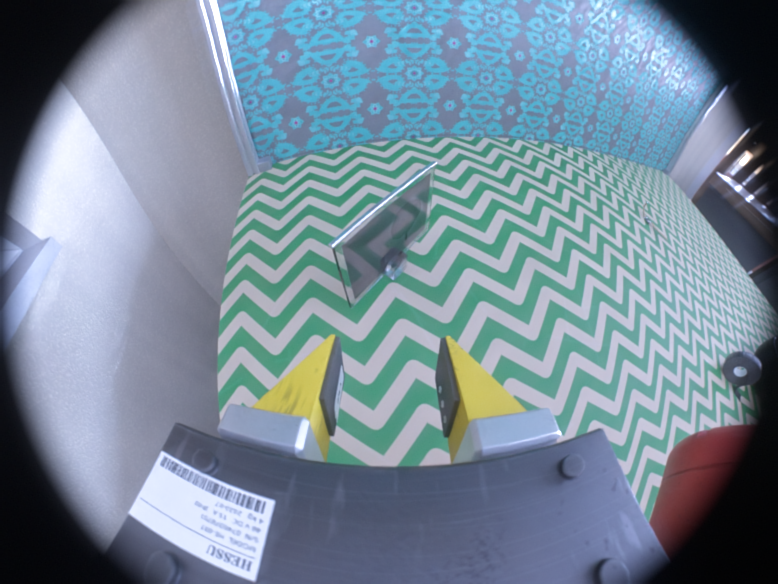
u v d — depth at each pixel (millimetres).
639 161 682
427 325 347
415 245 415
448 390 84
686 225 495
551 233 430
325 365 87
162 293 656
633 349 302
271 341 337
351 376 314
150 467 348
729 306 309
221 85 329
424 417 286
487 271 388
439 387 97
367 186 494
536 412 60
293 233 437
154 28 181
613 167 614
